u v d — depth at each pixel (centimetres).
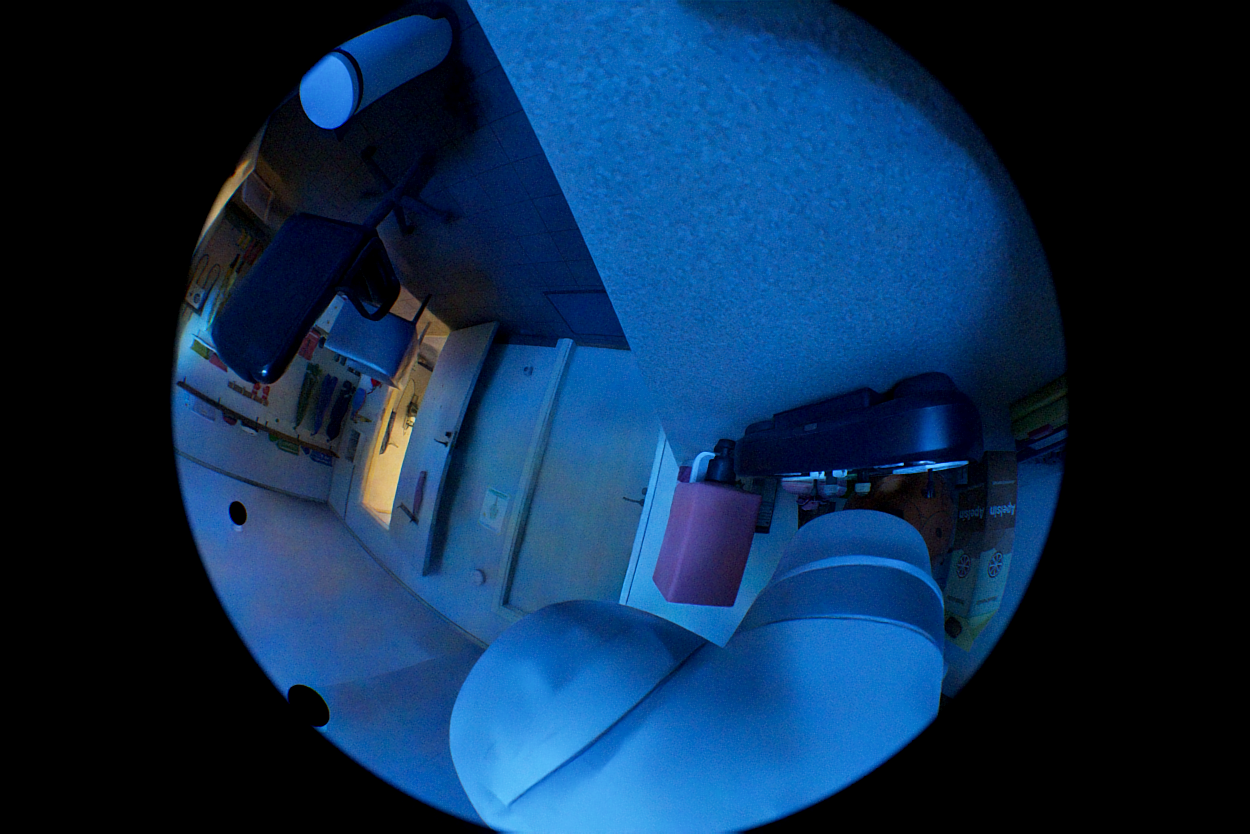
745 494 27.5
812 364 13.6
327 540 168.5
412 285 184.4
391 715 46.9
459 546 184.3
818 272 8.2
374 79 21.0
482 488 196.7
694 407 24.8
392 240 132.8
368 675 63.6
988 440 12.1
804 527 10.7
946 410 7.1
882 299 7.8
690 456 48.5
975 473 15.2
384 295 94.8
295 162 51.4
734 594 24.5
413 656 102.9
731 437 31.2
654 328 14.9
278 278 43.3
